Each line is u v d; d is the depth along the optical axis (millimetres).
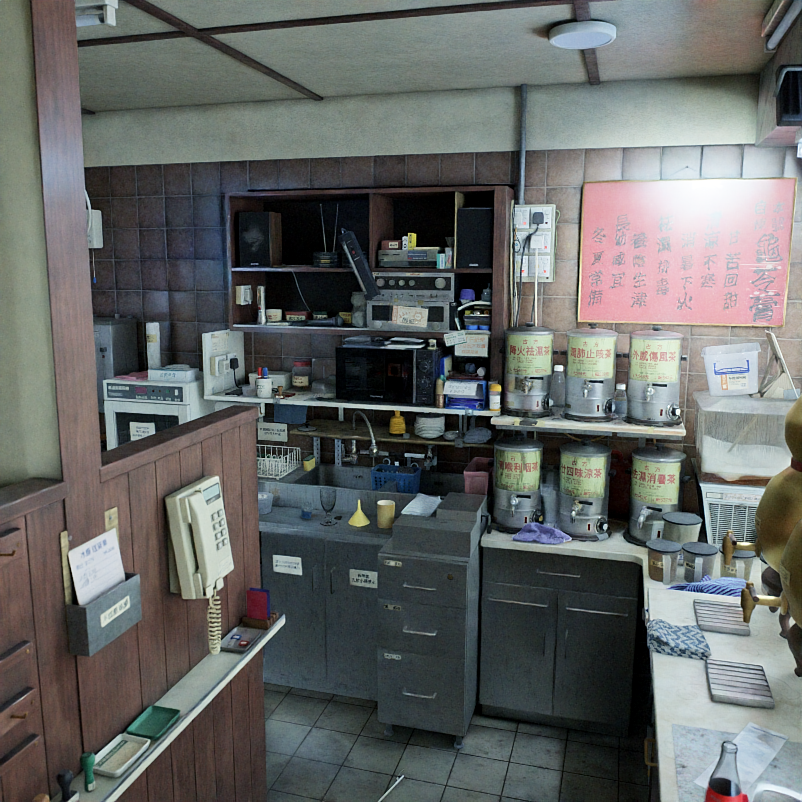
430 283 3263
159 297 3902
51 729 1277
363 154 3494
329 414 3745
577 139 3231
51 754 1279
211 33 2484
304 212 3746
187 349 3905
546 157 3279
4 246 1243
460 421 3443
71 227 1259
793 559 1654
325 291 3781
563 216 3296
